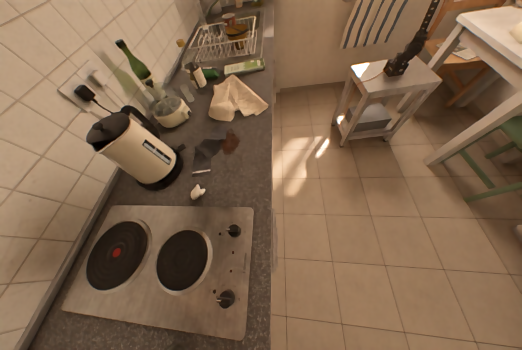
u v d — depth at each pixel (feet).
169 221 1.608
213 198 1.672
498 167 4.061
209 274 1.319
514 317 2.834
